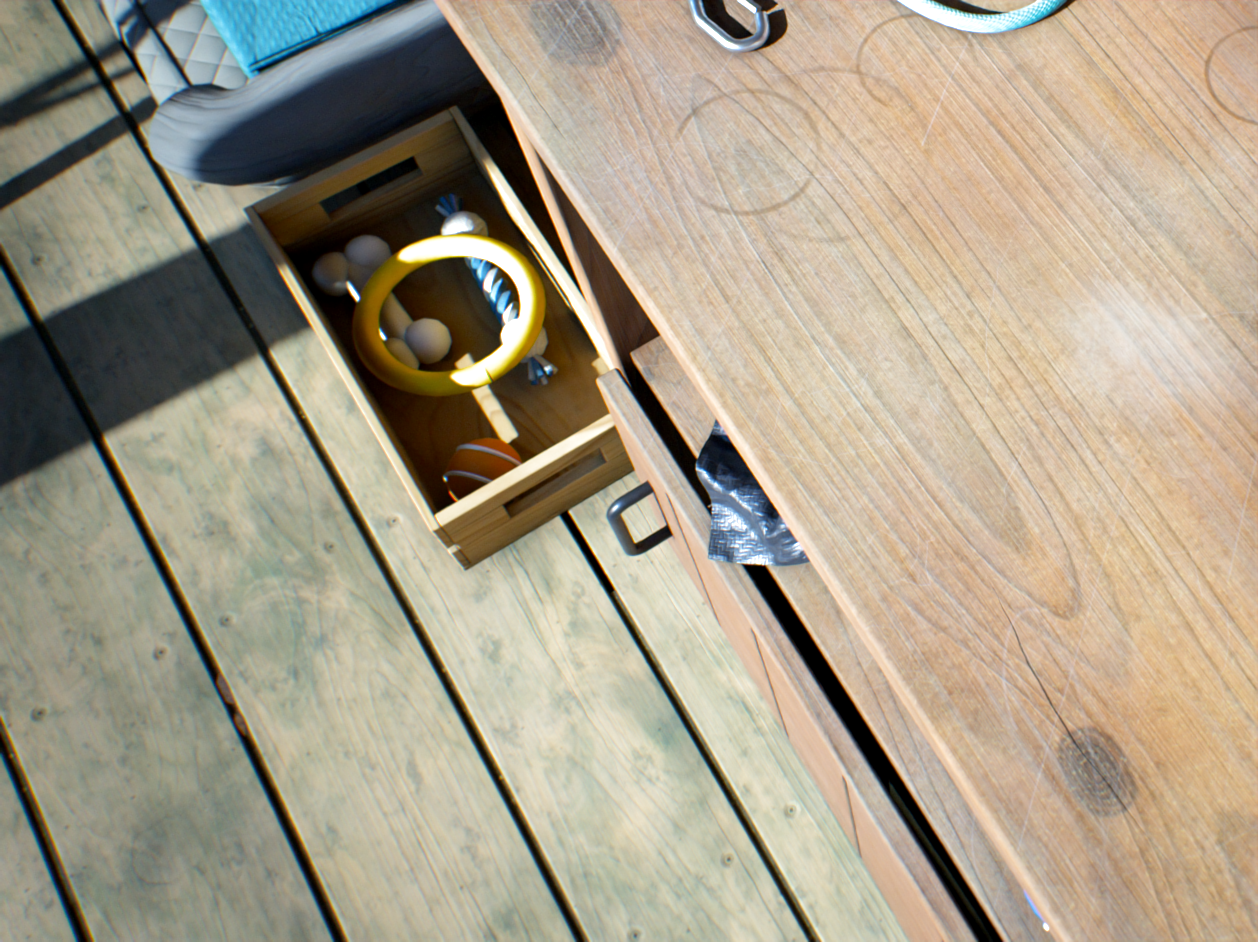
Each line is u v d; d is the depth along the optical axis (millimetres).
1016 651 607
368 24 1539
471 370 1443
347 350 1519
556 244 1584
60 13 1692
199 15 1604
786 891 1322
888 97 720
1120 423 650
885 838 961
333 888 1317
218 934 1303
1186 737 595
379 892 1316
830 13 740
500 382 1507
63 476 1468
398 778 1354
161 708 1379
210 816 1341
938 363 661
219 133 1474
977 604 615
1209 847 578
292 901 1313
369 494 1464
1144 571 622
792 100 718
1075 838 578
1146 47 735
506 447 1426
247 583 1426
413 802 1346
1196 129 715
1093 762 590
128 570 1431
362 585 1426
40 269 1559
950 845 956
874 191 697
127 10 1611
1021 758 590
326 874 1321
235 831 1336
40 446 1481
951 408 652
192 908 1311
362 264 1520
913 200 696
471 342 1525
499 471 1407
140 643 1403
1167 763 590
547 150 703
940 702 598
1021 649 608
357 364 1512
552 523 1454
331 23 1586
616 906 1312
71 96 1646
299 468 1474
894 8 742
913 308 672
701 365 658
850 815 1106
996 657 606
